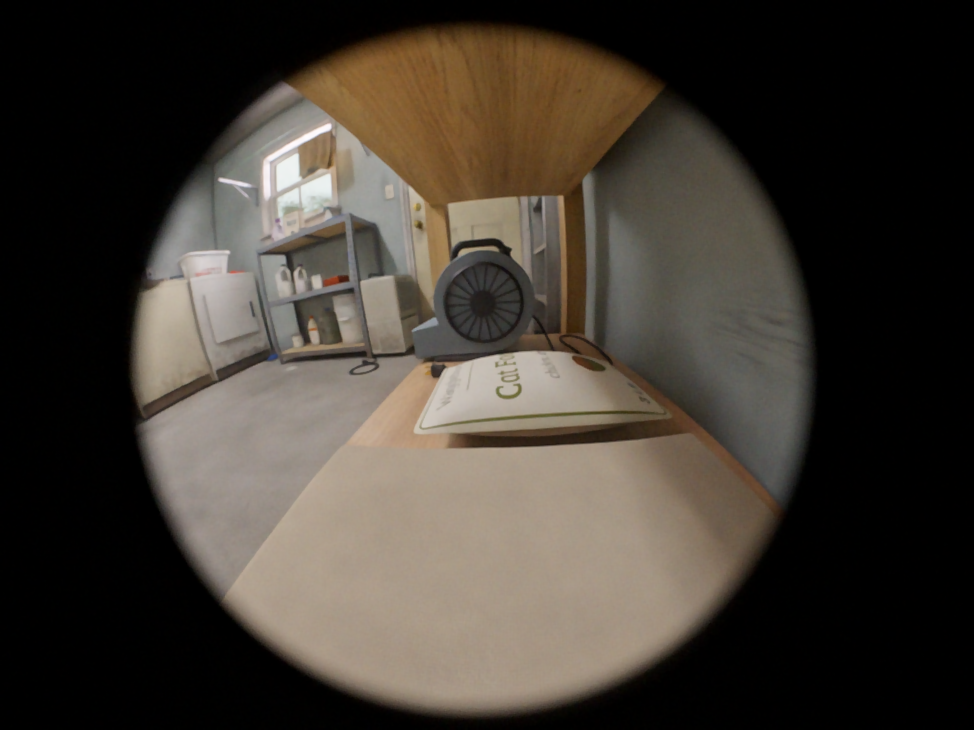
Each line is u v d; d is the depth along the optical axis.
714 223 0.221
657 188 0.327
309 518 0.126
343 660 0.054
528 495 0.143
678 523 0.099
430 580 0.095
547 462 0.169
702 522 0.093
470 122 0.268
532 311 0.512
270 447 0.653
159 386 0.909
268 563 0.090
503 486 0.152
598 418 0.222
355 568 0.098
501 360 0.317
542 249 1.130
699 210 0.242
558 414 0.228
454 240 1.603
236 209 1.581
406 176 0.434
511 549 0.109
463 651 0.063
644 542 0.096
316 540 0.111
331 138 1.186
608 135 0.276
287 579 0.084
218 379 1.432
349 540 0.114
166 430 0.708
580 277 0.696
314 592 0.081
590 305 0.805
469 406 0.244
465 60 0.144
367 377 1.237
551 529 0.118
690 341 0.320
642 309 0.469
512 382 0.257
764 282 0.161
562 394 0.235
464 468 0.172
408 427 0.319
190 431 0.720
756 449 0.180
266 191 1.525
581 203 0.610
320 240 1.599
